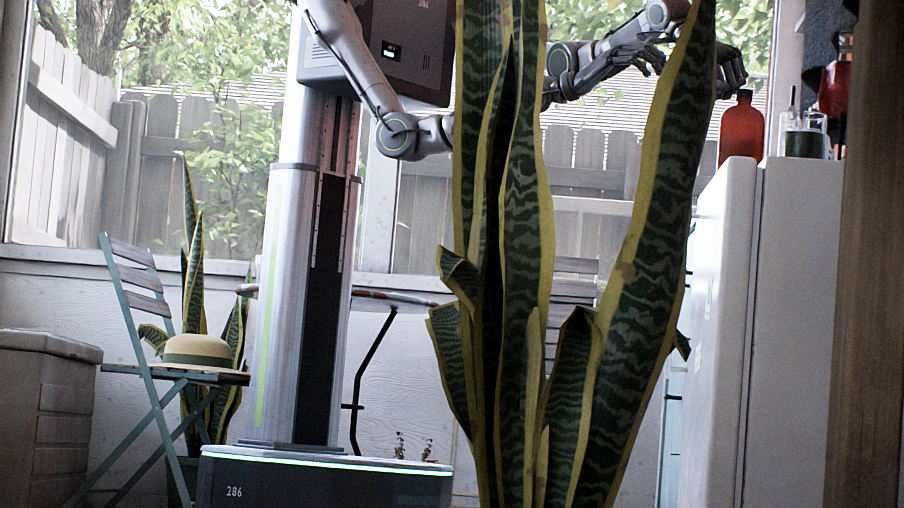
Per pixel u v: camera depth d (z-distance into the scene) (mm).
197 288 5512
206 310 5741
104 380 5738
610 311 1735
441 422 5658
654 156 1712
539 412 1676
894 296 1379
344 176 4321
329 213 4282
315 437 4247
